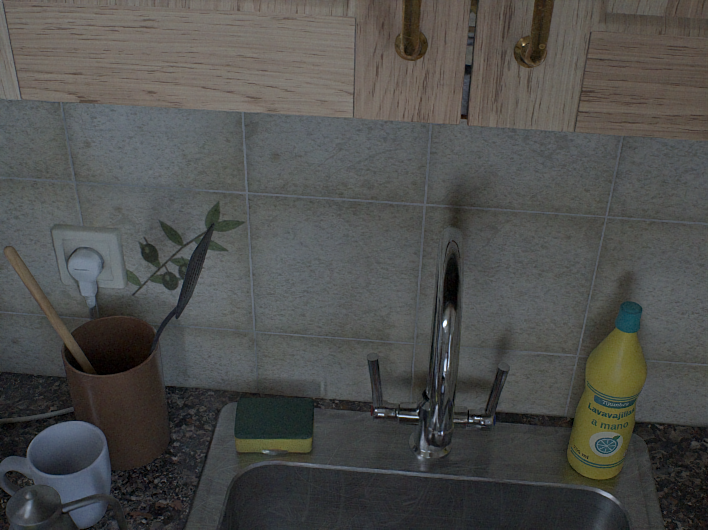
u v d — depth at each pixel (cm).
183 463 110.9
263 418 112.6
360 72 59.2
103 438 99.9
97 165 104.0
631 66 57.3
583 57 57.2
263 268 110.1
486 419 109.4
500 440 114.9
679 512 106.2
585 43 56.7
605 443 105.9
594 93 58.5
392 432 115.6
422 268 108.0
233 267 110.4
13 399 119.2
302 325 114.5
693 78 57.3
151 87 61.1
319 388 120.3
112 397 102.8
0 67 61.3
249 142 100.6
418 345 114.6
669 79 57.5
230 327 115.8
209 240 99.3
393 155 99.9
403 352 115.5
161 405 108.9
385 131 98.3
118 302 115.1
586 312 109.5
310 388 120.4
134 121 100.4
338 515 114.8
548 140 97.2
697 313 108.0
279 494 113.8
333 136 99.2
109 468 100.7
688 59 56.7
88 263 107.9
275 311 113.6
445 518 113.4
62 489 96.3
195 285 102.3
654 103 58.5
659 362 112.8
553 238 104.0
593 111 59.2
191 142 101.2
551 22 56.1
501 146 98.1
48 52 60.3
